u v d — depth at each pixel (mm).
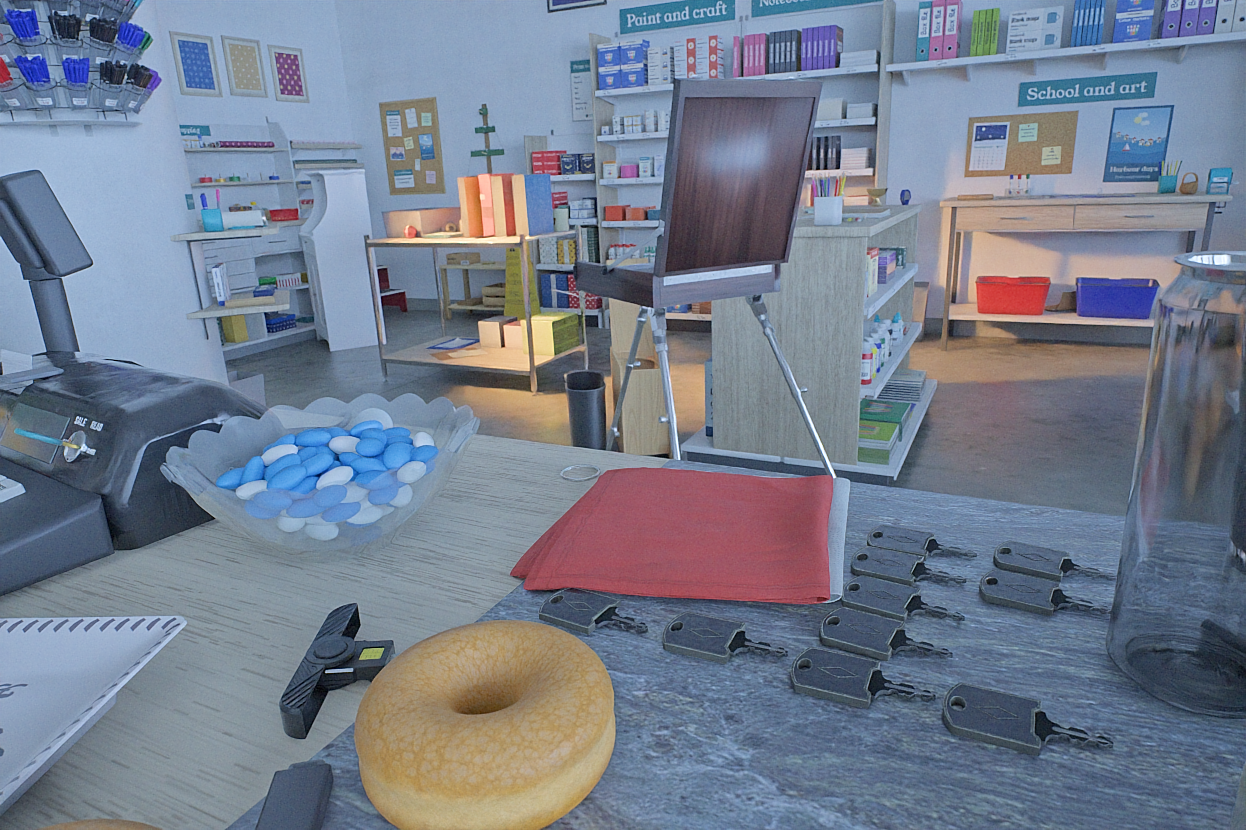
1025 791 278
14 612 433
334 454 504
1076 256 4960
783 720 319
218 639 398
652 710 328
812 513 464
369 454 481
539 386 4573
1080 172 4829
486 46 6361
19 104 2476
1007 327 5243
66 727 300
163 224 3003
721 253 2002
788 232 2075
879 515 498
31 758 291
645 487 535
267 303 3263
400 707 273
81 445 495
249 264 5669
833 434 2856
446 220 4727
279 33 6431
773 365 2884
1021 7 4731
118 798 297
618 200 6156
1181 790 275
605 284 2195
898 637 365
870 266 2883
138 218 2907
